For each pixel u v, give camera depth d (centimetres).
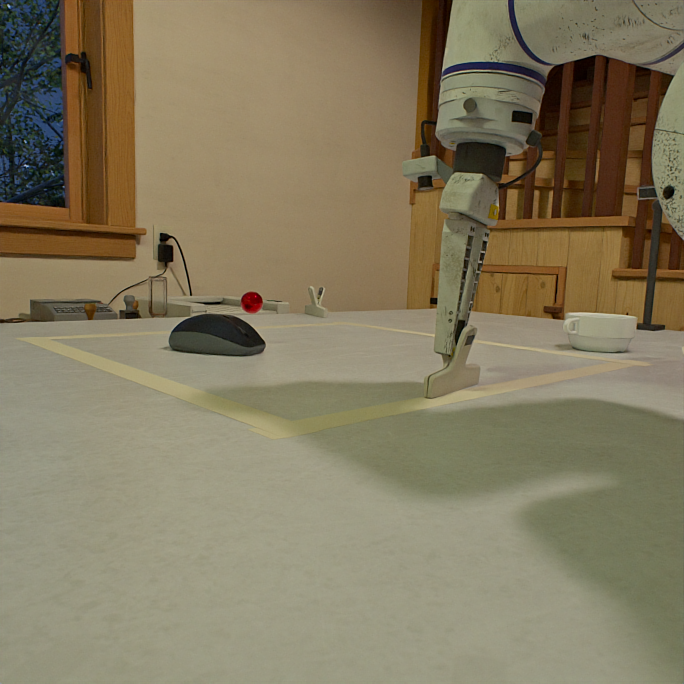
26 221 175.2
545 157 309.2
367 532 29.5
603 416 55.2
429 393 59.7
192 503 32.2
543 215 274.6
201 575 25.0
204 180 218.4
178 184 211.5
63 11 192.9
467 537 29.4
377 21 269.2
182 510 31.3
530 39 52.9
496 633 21.8
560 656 20.6
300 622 22.0
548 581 25.5
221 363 76.1
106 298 198.4
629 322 98.5
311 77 247.0
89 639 20.6
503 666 20.0
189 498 32.9
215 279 226.1
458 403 58.3
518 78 56.3
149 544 27.5
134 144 197.5
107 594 23.4
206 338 82.5
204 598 23.3
